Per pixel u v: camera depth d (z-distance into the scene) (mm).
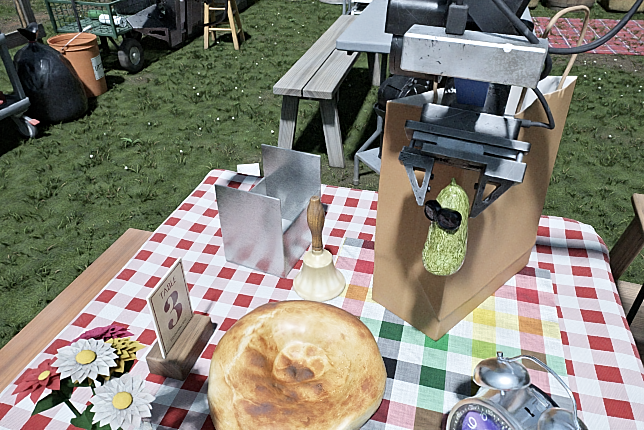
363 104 3291
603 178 2472
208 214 917
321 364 609
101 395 378
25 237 2087
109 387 383
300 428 522
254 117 3119
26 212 2242
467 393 598
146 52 4269
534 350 652
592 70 3820
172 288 596
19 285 1843
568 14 5297
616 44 4368
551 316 702
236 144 2805
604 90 3468
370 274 776
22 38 3380
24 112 2958
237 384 557
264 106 3268
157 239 847
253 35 4723
